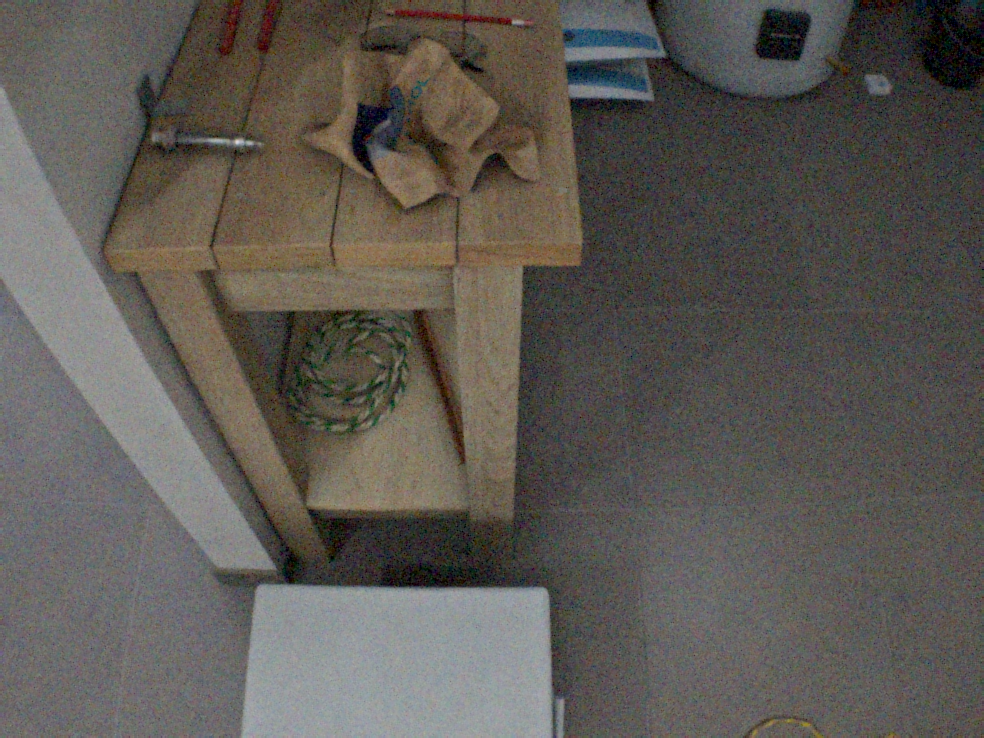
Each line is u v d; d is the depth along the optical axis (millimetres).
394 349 1423
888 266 1861
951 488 1543
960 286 1830
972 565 1450
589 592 1450
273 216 753
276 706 994
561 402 1665
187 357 932
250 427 1067
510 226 743
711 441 1614
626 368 1708
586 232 1912
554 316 1781
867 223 1936
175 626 1408
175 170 790
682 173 2021
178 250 735
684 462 1589
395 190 746
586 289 1821
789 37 1967
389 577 1467
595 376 1698
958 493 1537
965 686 1319
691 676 1361
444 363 1420
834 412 1646
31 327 1776
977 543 1475
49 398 1671
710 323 1770
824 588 1441
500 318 874
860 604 1421
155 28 852
